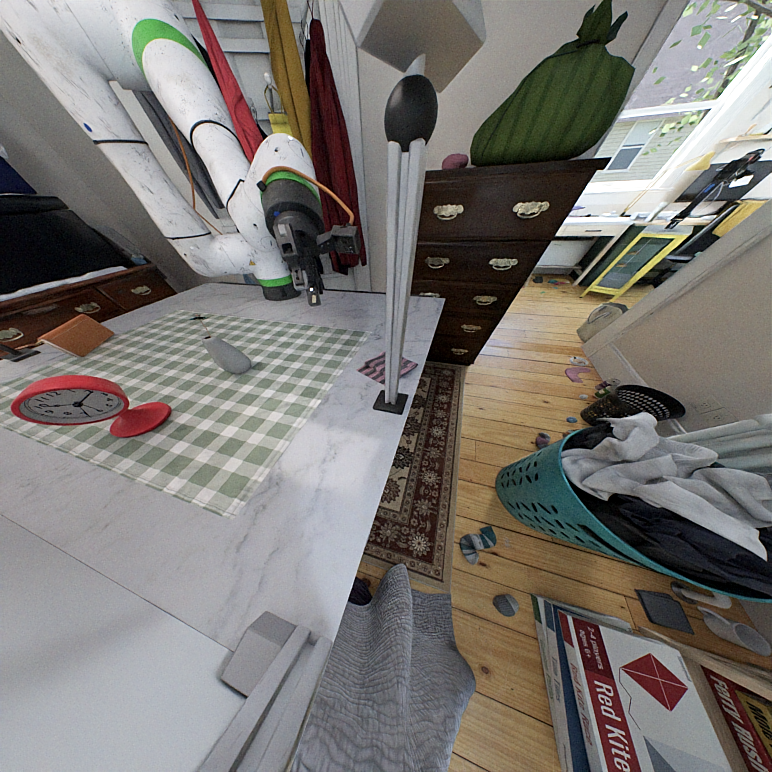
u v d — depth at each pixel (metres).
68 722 0.121
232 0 0.654
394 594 0.594
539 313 2.138
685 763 0.429
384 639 0.478
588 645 0.542
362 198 1.090
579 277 2.527
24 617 0.169
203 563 0.243
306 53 0.692
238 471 0.322
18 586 0.194
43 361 0.576
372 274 1.466
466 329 1.241
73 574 0.227
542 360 1.593
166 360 0.551
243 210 0.398
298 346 0.571
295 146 0.328
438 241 0.883
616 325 1.415
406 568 0.763
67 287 1.161
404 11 0.070
